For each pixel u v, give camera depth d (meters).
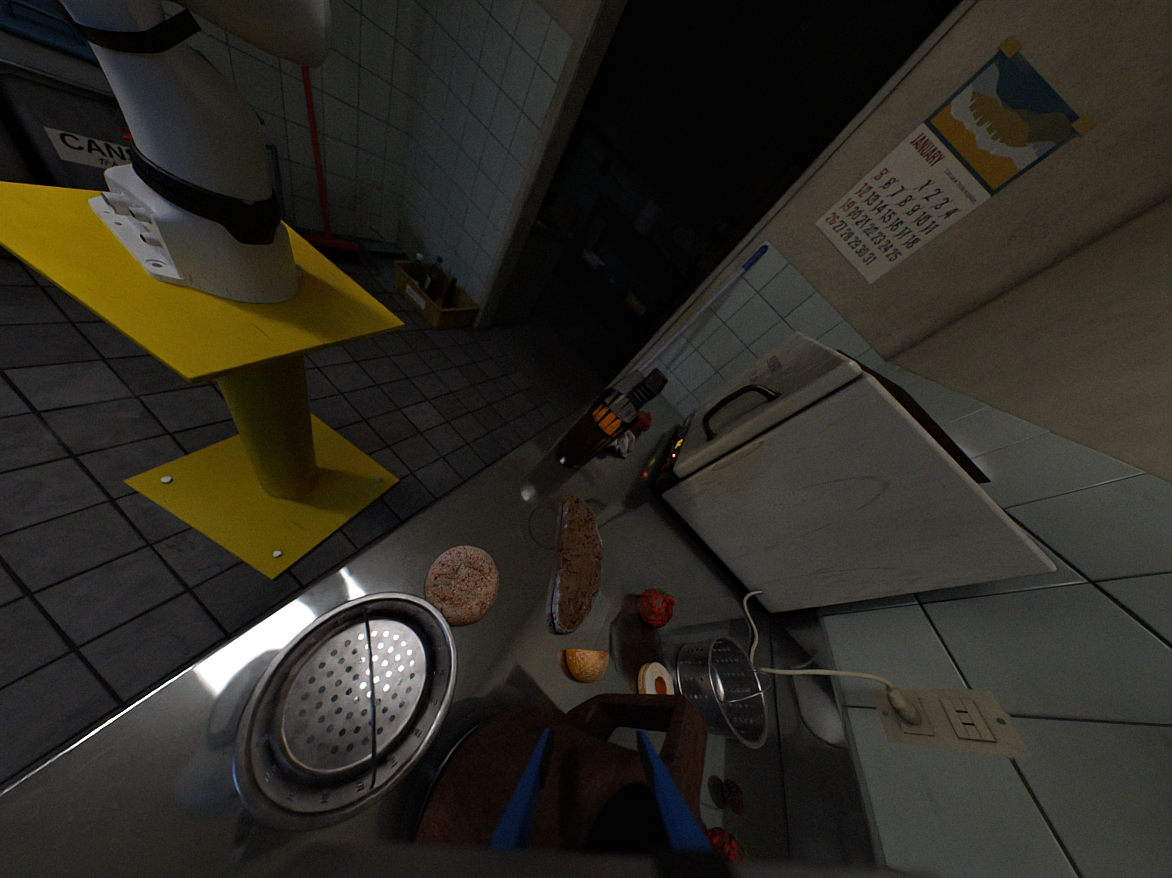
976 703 0.328
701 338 1.311
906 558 0.397
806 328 1.116
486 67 1.270
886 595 0.431
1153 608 0.294
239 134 0.319
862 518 0.403
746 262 1.099
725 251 3.705
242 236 0.378
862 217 0.933
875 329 1.028
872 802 0.327
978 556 0.358
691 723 0.164
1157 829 0.222
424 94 1.456
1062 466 0.437
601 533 0.435
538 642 0.298
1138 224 0.692
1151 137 0.672
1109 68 0.663
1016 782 0.276
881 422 0.349
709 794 0.313
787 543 0.472
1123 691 0.273
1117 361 0.497
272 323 0.433
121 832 0.140
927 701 0.355
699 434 0.577
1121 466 0.391
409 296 1.688
